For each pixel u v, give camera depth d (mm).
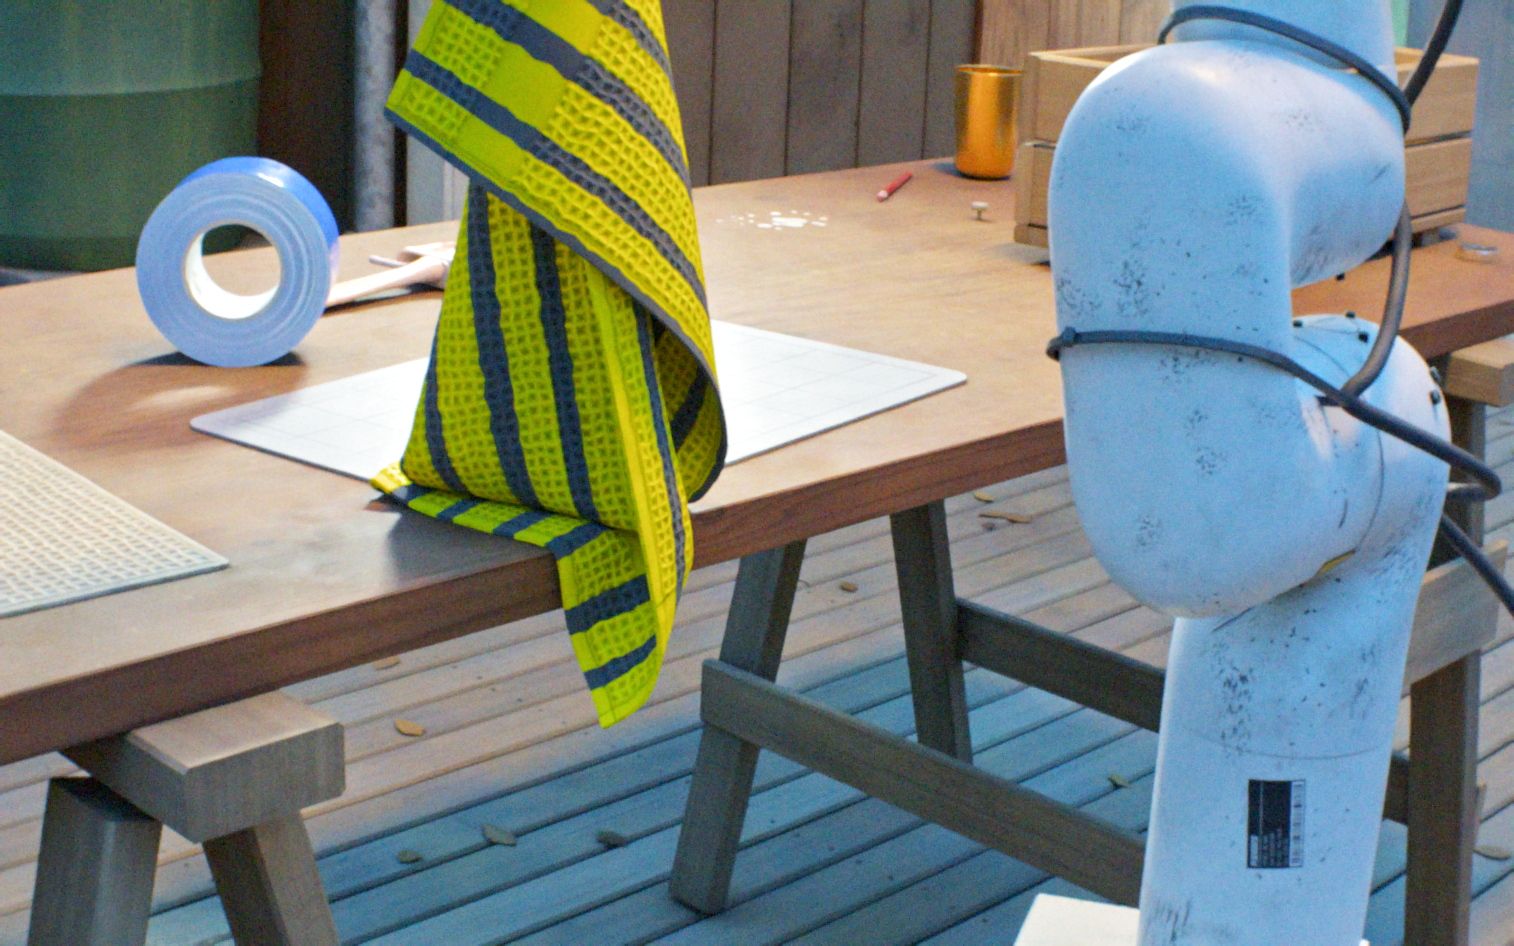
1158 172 741
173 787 974
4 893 2352
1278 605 849
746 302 1735
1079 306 776
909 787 2192
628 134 1079
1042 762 2819
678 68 4005
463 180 3701
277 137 4048
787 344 1597
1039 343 1644
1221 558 758
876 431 1399
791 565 2352
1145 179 744
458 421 1172
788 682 3044
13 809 2553
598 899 2427
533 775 2725
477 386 1162
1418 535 838
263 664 1045
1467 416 1907
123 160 3564
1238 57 754
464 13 1072
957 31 4520
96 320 1613
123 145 3556
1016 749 2856
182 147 3617
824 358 1562
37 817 2543
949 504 3836
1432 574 1899
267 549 1143
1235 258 733
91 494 1211
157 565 1106
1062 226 777
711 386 1142
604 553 1180
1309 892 859
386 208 3743
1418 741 2106
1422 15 5757
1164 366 753
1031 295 1803
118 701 990
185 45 3568
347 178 3907
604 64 1070
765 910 2417
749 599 2372
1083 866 2047
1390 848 2600
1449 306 1847
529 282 1143
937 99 4526
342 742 1027
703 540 1239
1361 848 866
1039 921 1034
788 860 2535
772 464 1322
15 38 3486
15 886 2369
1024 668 2528
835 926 2386
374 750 2775
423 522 1195
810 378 1508
